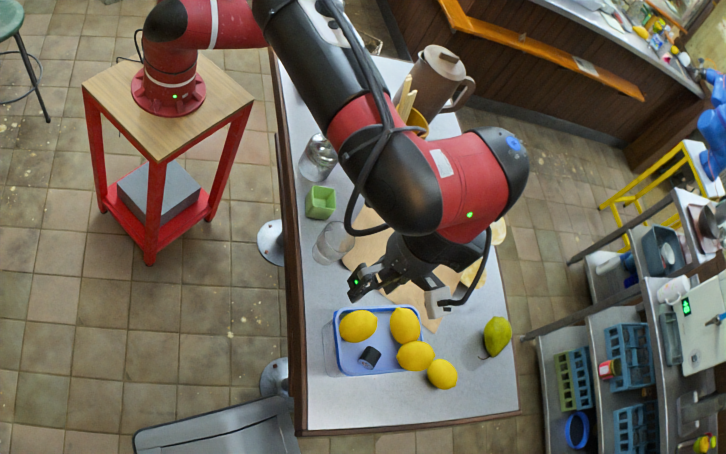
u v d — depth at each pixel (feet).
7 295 5.837
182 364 5.542
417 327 2.313
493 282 2.881
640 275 4.481
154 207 4.511
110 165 6.737
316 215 3.004
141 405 5.312
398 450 5.066
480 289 2.855
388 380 2.581
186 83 3.780
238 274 6.072
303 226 3.023
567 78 6.349
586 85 6.337
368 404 2.518
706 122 3.780
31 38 7.892
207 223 6.381
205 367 5.533
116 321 5.750
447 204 1.147
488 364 2.614
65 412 5.239
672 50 5.000
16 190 6.509
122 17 8.190
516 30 5.774
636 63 5.356
